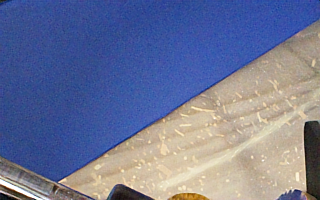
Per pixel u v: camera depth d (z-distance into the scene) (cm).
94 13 30.1
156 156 32.3
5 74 27.9
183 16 32.6
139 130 31.2
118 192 10.3
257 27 35.1
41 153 28.6
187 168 33.3
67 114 29.3
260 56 36.4
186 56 32.7
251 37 34.9
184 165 33.2
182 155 33.2
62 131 29.2
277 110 37.0
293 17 36.4
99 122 30.1
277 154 36.8
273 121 36.8
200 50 33.1
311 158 11.3
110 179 30.8
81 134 29.6
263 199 36.1
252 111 35.9
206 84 33.3
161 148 32.5
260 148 36.2
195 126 33.7
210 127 34.3
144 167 31.9
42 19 28.8
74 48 29.5
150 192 32.0
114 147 31.0
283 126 37.2
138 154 31.8
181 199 11.8
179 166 33.1
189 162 33.4
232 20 34.2
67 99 29.3
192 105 33.7
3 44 27.8
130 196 10.4
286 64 37.5
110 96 30.4
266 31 35.4
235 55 34.3
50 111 28.9
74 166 29.4
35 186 10.1
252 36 34.9
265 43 35.4
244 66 35.8
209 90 34.3
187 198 11.8
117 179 31.0
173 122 33.0
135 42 31.2
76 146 29.5
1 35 27.8
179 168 33.1
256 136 36.0
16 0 28.2
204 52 33.3
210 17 33.5
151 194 32.1
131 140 31.6
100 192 30.5
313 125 11.0
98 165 30.5
